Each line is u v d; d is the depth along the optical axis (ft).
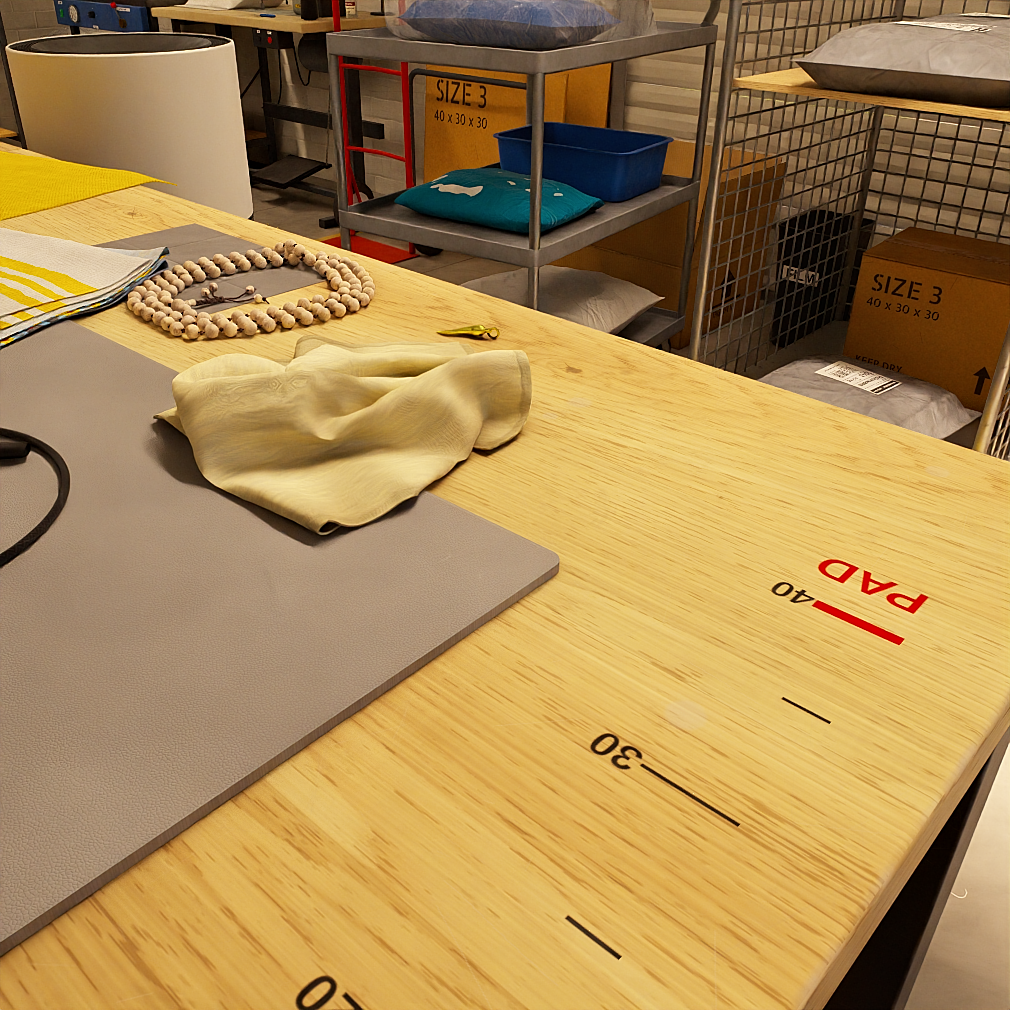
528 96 8.597
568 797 0.821
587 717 0.905
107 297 1.835
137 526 1.155
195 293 1.920
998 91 5.043
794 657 0.983
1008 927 3.965
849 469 1.326
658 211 7.565
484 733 0.885
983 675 0.961
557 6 6.291
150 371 1.553
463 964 0.687
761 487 1.281
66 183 2.711
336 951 0.695
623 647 0.993
